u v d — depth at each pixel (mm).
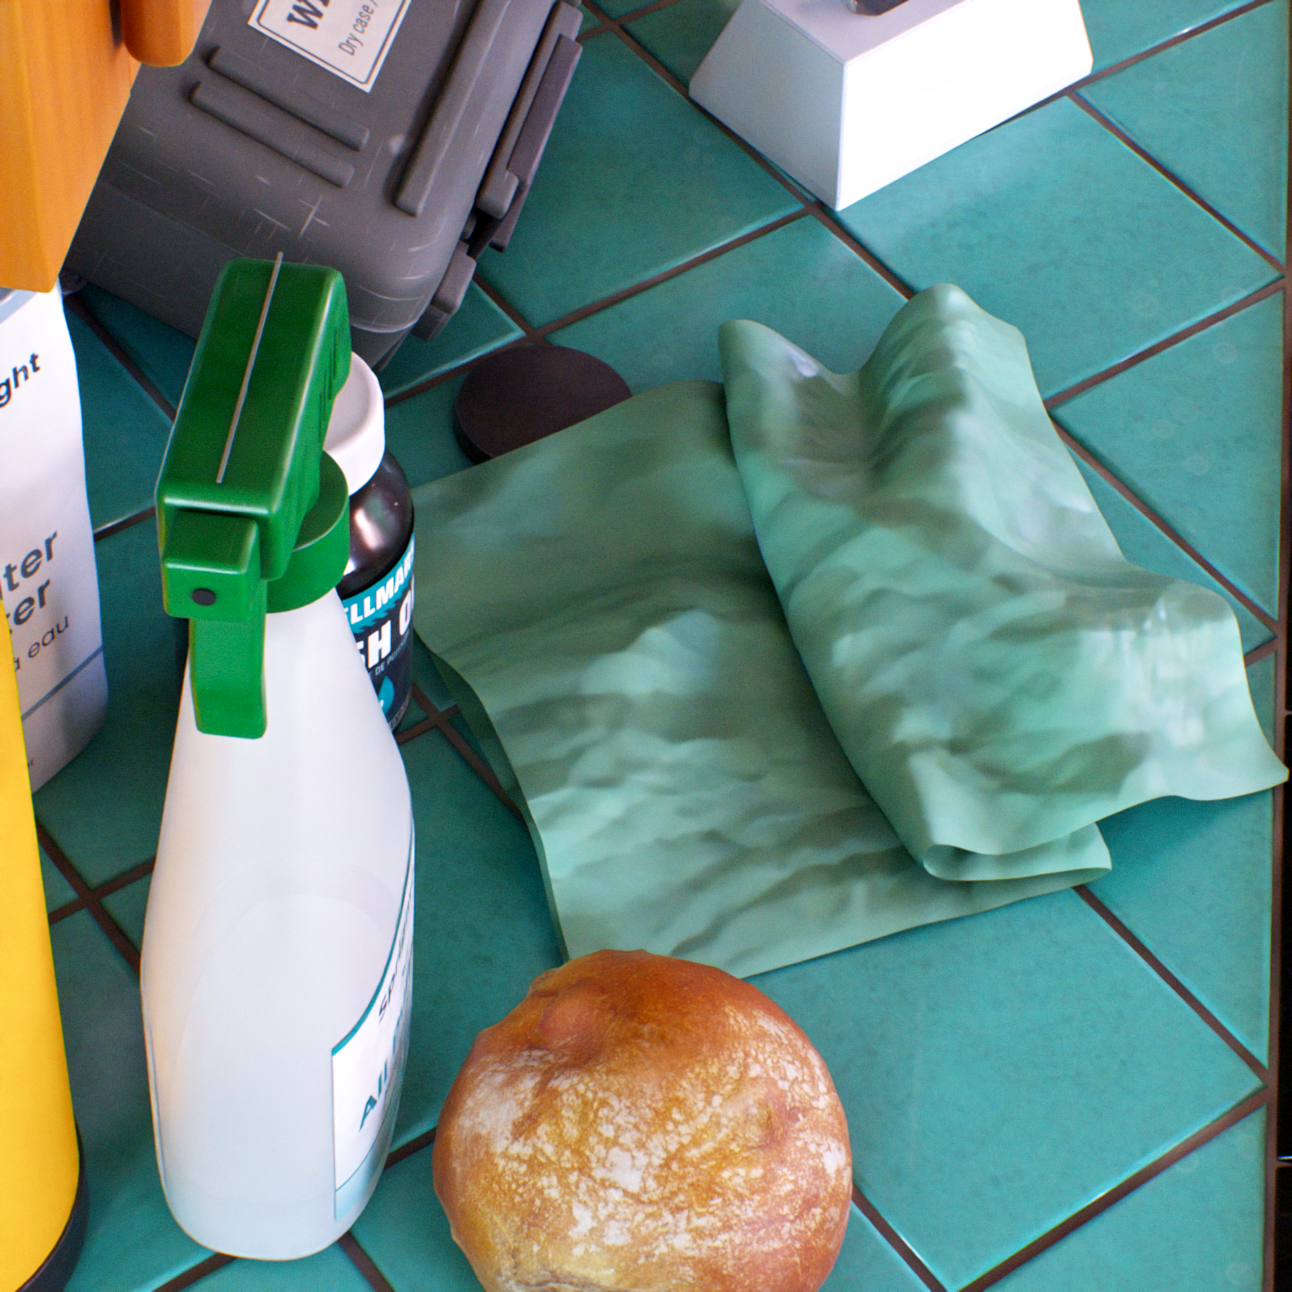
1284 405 995
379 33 951
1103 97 1086
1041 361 999
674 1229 733
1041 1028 833
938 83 1045
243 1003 696
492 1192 743
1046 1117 815
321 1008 702
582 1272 739
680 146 1055
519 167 958
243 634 607
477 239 978
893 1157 805
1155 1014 839
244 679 613
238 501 580
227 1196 747
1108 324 1012
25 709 835
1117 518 956
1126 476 968
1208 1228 797
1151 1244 793
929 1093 818
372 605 824
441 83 952
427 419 965
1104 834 877
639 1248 734
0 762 619
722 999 766
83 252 924
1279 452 980
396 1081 776
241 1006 697
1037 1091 820
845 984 838
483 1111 750
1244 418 988
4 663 613
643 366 986
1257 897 866
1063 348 1003
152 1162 790
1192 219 1048
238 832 677
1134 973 847
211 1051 704
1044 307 1015
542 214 1029
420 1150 798
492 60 969
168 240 910
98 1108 799
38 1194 723
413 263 910
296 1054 705
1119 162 1064
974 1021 833
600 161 1048
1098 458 973
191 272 918
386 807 719
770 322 1003
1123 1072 826
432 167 926
